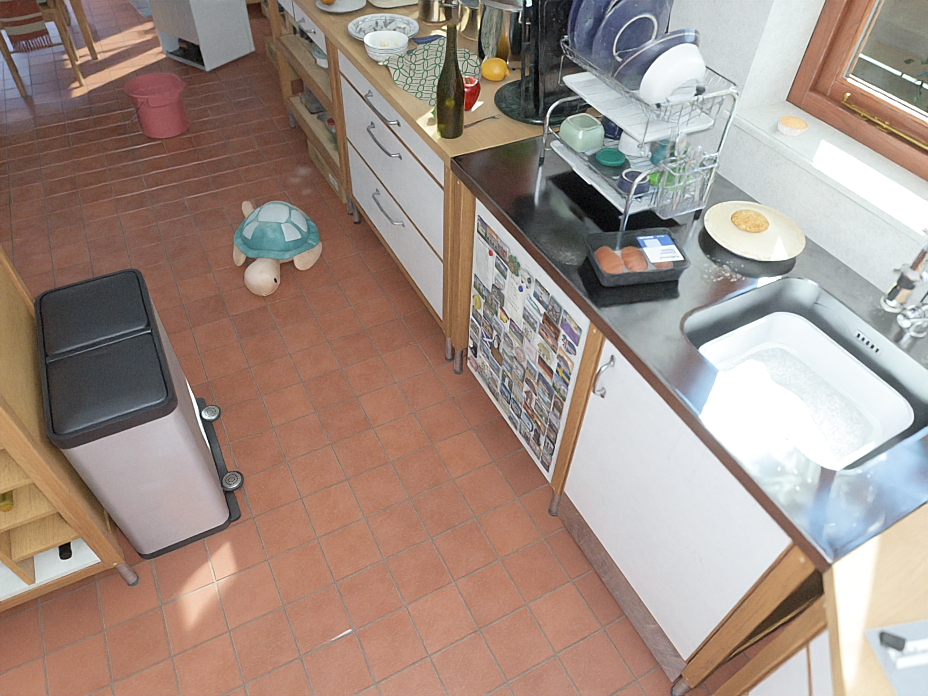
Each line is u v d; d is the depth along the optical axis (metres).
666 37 1.349
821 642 1.019
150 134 3.542
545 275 1.622
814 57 1.626
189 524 1.876
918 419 1.342
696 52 1.367
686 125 1.425
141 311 1.731
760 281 1.475
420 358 2.489
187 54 4.198
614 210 1.650
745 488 1.134
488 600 1.851
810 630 1.055
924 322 1.335
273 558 1.917
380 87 2.112
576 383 1.595
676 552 1.443
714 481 1.237
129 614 1.787
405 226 2.402
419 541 1.970
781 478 1.111
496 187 1.705
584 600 1.861
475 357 2.247
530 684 1.699
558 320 1.627
